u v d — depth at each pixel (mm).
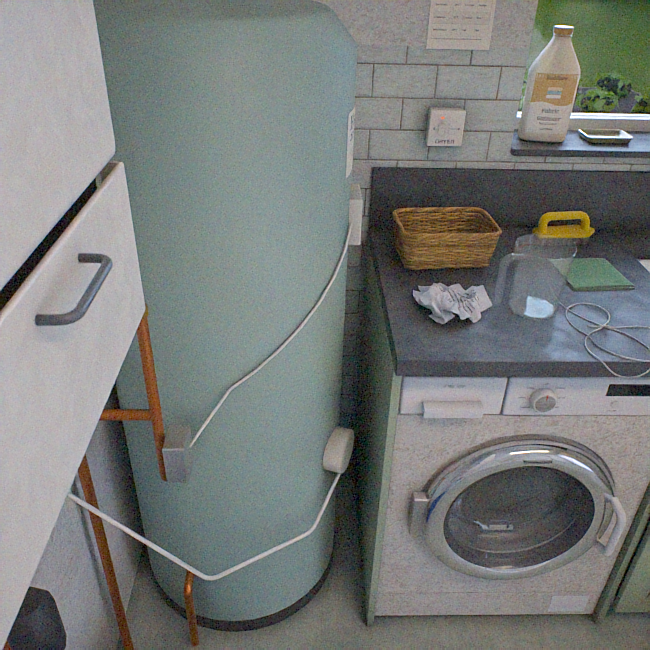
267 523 1458
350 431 1516
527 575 1526
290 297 1166
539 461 1319
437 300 1291
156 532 1550
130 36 921
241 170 998
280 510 1456
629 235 1679
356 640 1643
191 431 1283
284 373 1251
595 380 1262
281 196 1051
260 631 1657
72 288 469
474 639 1653
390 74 1493
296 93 978
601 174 1627
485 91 1520
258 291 1125
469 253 1456
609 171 1628
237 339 1164
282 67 944
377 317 1482
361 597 1748
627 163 1625
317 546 1648
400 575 1591
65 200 459
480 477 1341
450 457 1372
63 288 452
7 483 368
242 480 1362
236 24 928
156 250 1071
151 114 943
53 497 436
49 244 490
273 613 1651
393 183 1626
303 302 1195
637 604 1618
